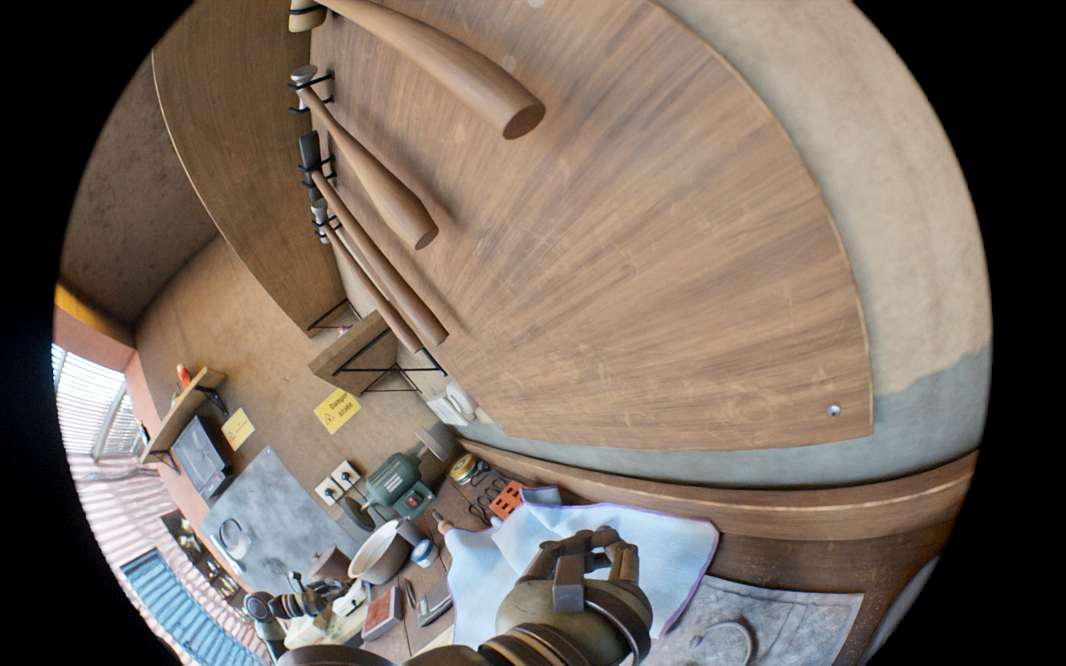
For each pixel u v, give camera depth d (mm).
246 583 519
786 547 136
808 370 89
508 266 196
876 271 52
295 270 590
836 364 75
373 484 818
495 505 509
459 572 387
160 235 456
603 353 187
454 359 414
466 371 411
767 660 55
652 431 202
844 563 71
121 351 348
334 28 115
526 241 169
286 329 939
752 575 142
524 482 607
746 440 139
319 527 802
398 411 1079
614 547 188
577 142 106
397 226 177
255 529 654
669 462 244
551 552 179
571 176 120
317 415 927
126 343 383
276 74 166
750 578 141
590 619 92
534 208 148
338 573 601
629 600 105
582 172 115
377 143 198
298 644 374
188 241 650
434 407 791
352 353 482
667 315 134
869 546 57
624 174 103
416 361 724
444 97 128
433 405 788
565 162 117
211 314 764
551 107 101
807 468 126
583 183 119
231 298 828
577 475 384
